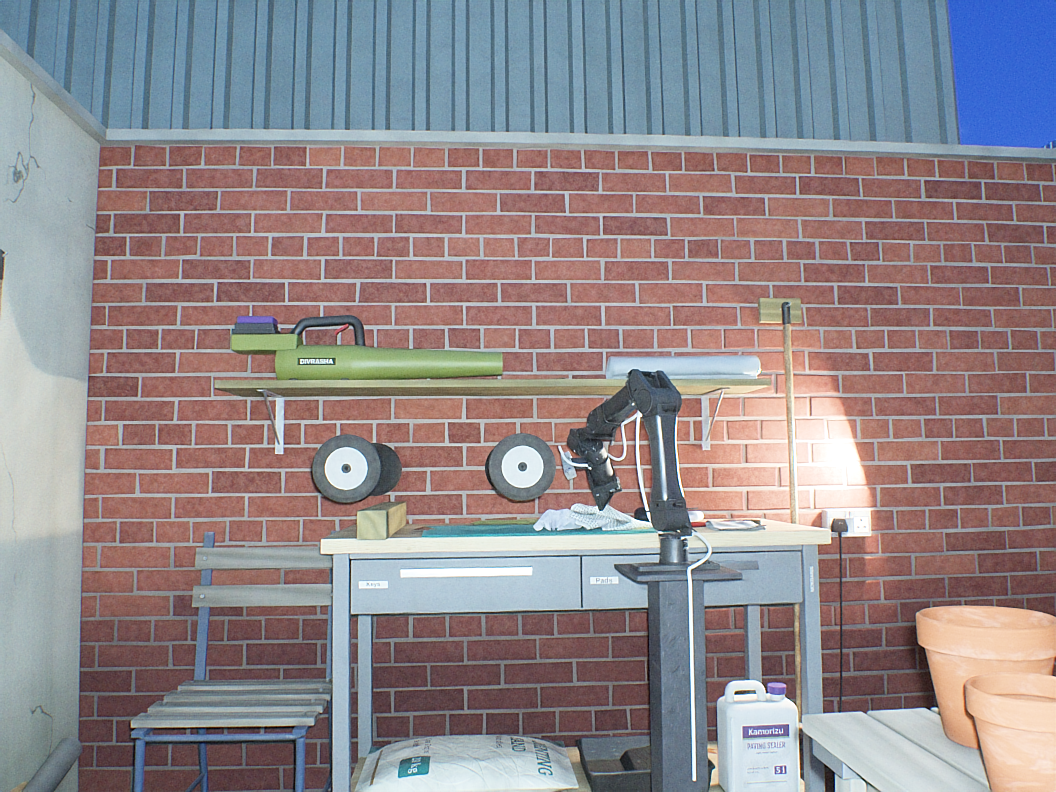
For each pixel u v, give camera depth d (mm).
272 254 2524
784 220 2650
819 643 2010
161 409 2454
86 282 2437
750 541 1997
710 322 2599
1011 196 2716
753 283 2626
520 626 2470
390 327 2531
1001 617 964
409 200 2570
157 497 2429
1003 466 2621
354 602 1944
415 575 1933
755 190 2653
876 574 2557
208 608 2321
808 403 2600
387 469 2435
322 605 2329
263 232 2529
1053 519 2618
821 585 2541
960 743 885
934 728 945
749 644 2436
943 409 2625
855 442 2595
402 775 1979
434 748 2123
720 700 2089
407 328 2534
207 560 2340
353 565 1952
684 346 2586
